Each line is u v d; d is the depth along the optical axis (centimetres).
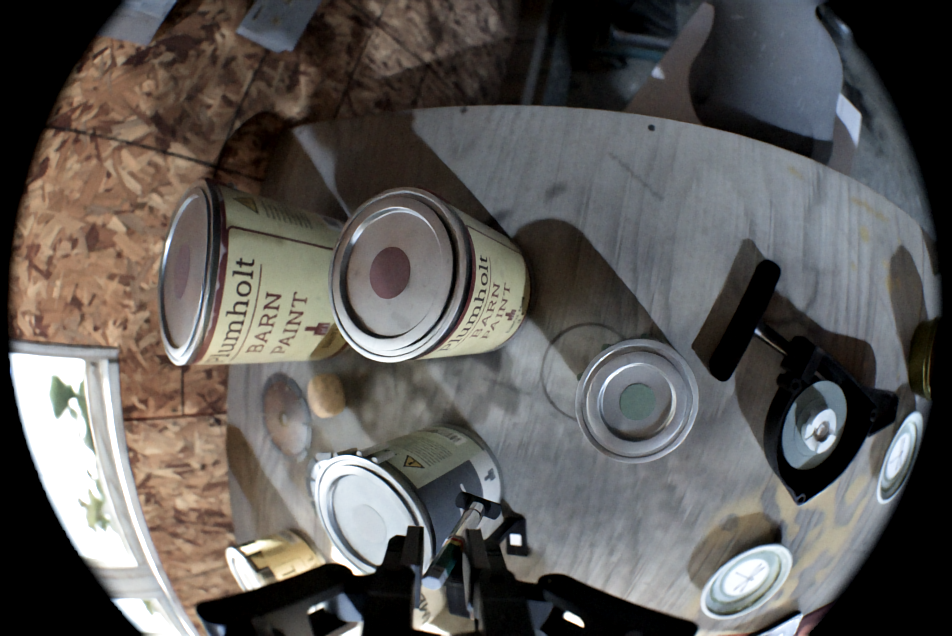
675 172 27.0
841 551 13.9
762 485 21.6
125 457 34.4
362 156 42.4
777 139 28.1
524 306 30.3
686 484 24.9
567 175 31.3
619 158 29.2
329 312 34.8
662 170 27.5
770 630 14.5
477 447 31.8
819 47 12.6
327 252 34.3
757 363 23.3
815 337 20.7
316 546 43.4
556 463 30.1
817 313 20.7
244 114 45.9
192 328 23.6
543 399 31.1
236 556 34.2
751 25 16.7
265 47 43.5
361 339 23.9
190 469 48.1
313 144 47.3
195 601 42.4
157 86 29.8
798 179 21.5
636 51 107.9
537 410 31.3
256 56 42.9
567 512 29.2
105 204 28.9
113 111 24.4
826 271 20.3
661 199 27.6
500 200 33.9
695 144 26.1
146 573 38.2
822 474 17.7
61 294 23.7
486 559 11.2
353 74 62.2
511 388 32.4
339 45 56.3
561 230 31.3
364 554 24.0
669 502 25.4
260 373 49.4
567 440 29.9
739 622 18.6
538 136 32.6
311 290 32.2
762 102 25.5
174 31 26.9
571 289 30.7
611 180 29.5
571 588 8.9
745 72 24.2
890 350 15.5
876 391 14.3
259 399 49.5
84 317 28.5
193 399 48.9
